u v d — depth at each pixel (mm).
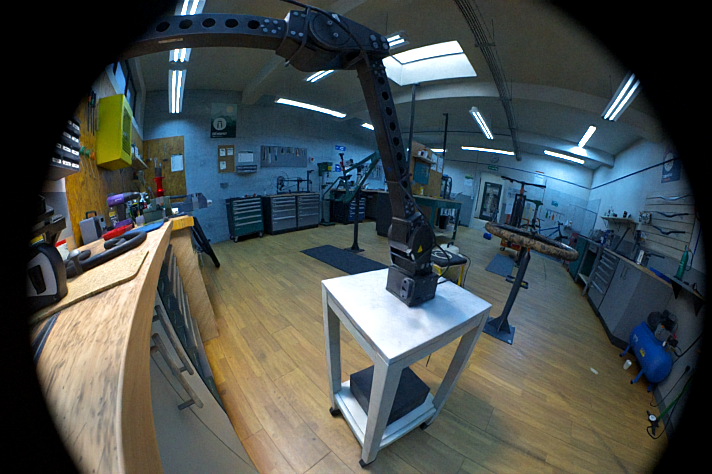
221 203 3144
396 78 2458
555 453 561
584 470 414
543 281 2642
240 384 927
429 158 3383
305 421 810
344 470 627
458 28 969
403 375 729
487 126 2766
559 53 674
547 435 663
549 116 2044
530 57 978
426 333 382
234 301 1636
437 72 2115
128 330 91
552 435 653
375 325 397
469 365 1171
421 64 2185
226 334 1254
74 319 73
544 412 790
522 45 857
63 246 209
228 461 301
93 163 421
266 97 2774
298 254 2820
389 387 368
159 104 1458
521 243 958
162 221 559
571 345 1278
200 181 2672
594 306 1800
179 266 894
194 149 2334
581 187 3634
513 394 939
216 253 2773
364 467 644
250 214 3299
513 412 833
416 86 2545
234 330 1304
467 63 1764
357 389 685
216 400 635
